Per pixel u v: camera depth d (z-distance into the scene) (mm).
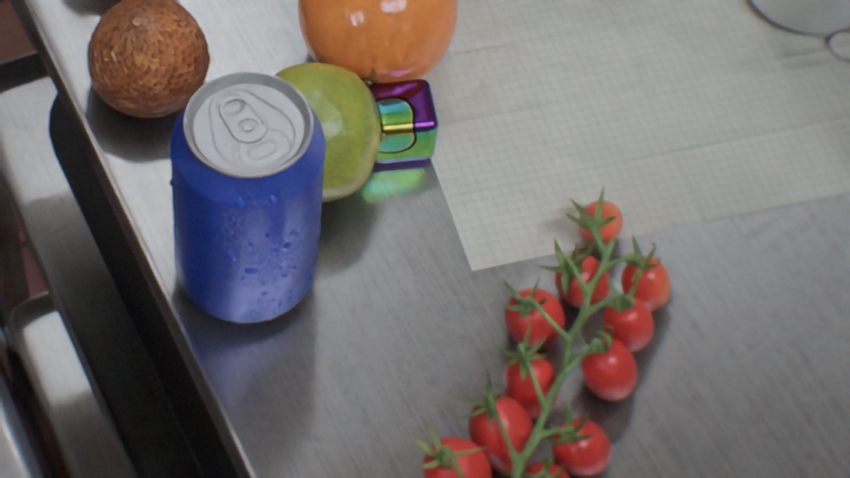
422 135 904
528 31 976
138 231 868
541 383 821
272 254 812
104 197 1133
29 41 2003
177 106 920
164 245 893
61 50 962
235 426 837
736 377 858
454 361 859
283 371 854
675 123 943
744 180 923
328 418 840
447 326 870
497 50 968
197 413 1048
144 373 1219
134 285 1096
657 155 931
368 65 904
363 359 858
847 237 905
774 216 911
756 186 921
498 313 875
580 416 844
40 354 1595
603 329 856
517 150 931
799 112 949
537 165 925
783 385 856
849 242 903
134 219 901
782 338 870
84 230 1284
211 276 830
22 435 736
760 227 907
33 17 942
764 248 900
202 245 814
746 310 879
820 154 934
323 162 797
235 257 811
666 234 903
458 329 869
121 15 907
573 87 955
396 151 912
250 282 828
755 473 829
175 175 796
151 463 1181
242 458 801
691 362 862
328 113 862
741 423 844
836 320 877
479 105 947
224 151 783
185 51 907
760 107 950
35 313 1615
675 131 940
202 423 1044
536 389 811
